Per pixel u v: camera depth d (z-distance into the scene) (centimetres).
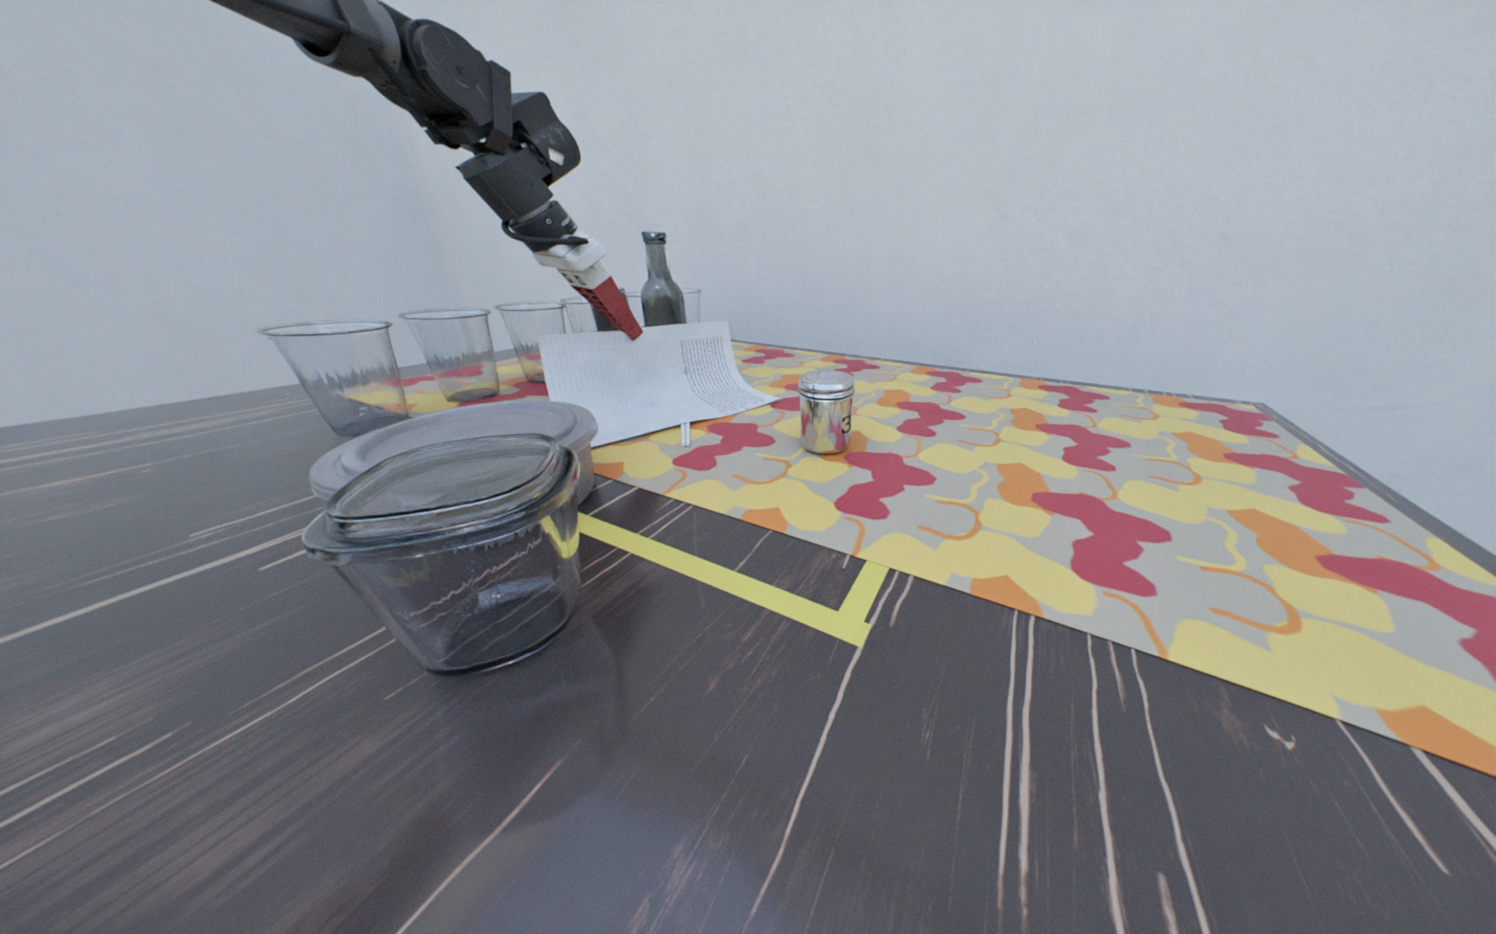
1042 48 81.5
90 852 18.5
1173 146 78.7
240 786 20.1
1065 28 79.5
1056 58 81.2
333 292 152.5
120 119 119.8
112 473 44.3
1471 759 21.9
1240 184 77.0
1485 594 31.9
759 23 99.7
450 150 153.4
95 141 117.6
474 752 20.8
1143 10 75.1
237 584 30.8
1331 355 79.6
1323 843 18.6
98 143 117.9
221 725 22.4
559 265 49.4
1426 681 25.4
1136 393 72.8
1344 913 16.9
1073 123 83.0
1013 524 37.7
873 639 26.5
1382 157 70.5
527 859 17.4
